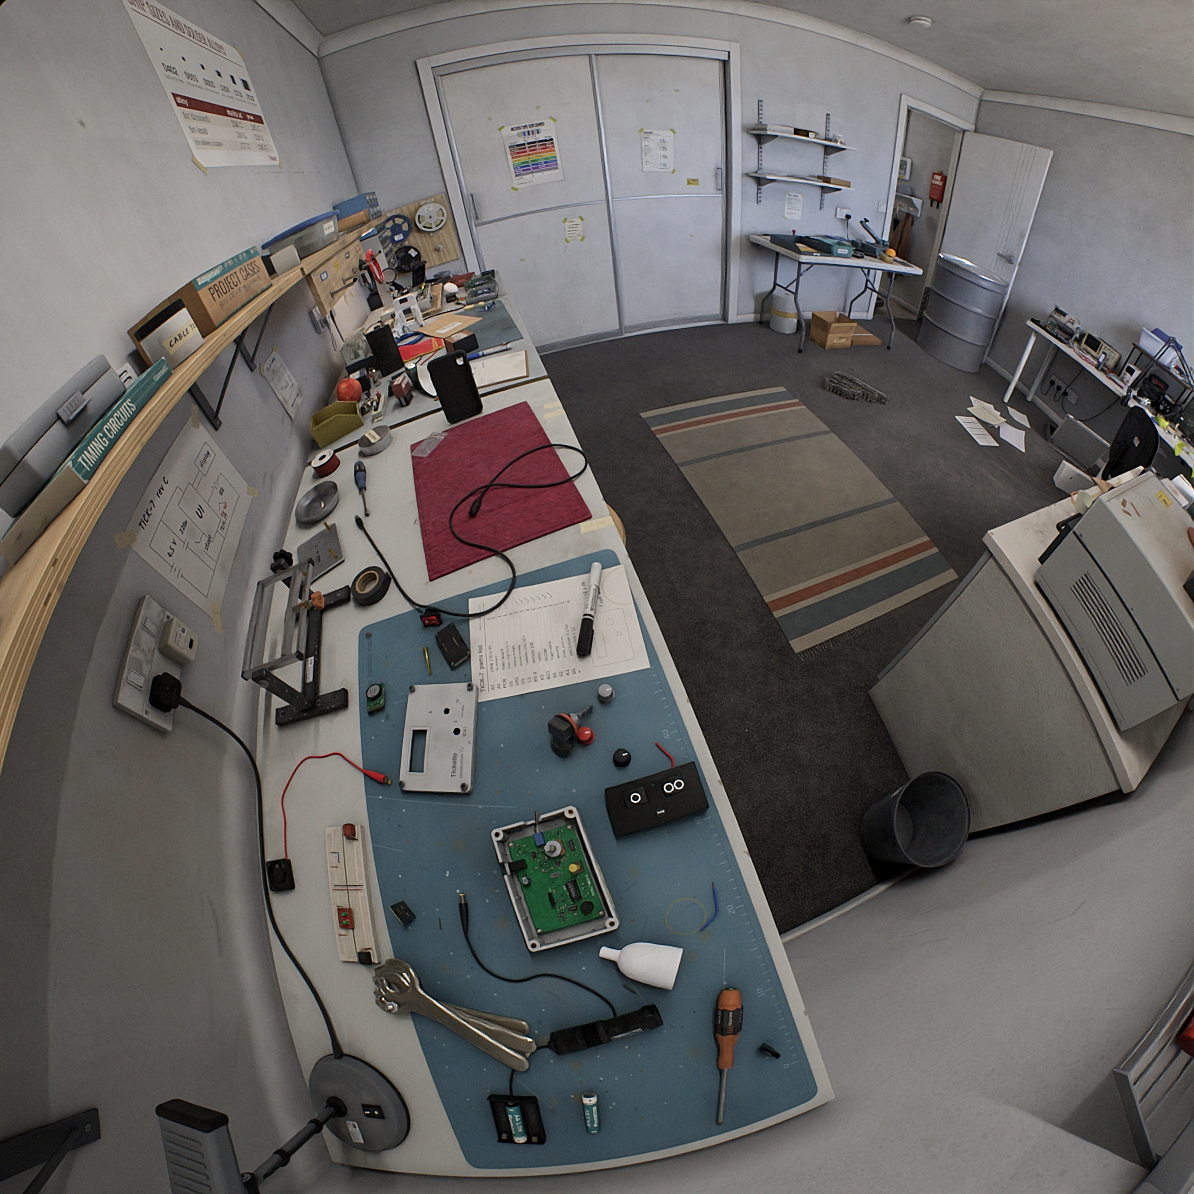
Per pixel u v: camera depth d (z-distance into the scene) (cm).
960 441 199.2
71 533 13.6
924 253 259.9
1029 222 138.5
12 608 10.2
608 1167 20.0
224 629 50.9
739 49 105.4
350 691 52.7
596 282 240.7
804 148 165.9
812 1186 12.3
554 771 45.4
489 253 205.1
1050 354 186.3
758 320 286.0
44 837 13.4
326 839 41.3
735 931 34.6
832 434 203.4
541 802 43.7
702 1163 19.4
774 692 137.0
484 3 69.9
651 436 210.7
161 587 38.5
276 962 32.7
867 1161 12.6
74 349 20.5
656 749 45.7
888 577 154.7
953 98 109.8
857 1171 12.0
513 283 226.8
